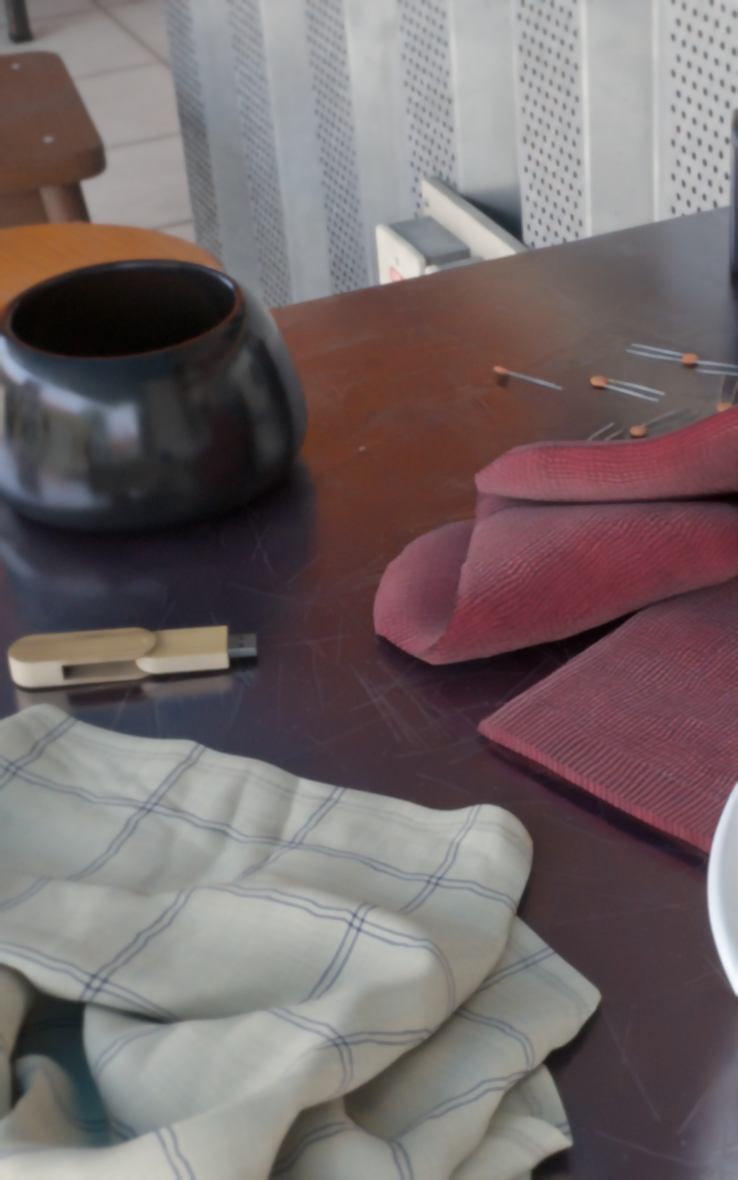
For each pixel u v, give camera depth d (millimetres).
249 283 2132
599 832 586
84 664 657
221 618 681
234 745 624
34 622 682
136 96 3248
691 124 1200
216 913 532
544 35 1334
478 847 568
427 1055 501
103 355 786
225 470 713
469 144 1507
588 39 1288
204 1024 489
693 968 540
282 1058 476
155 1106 474
